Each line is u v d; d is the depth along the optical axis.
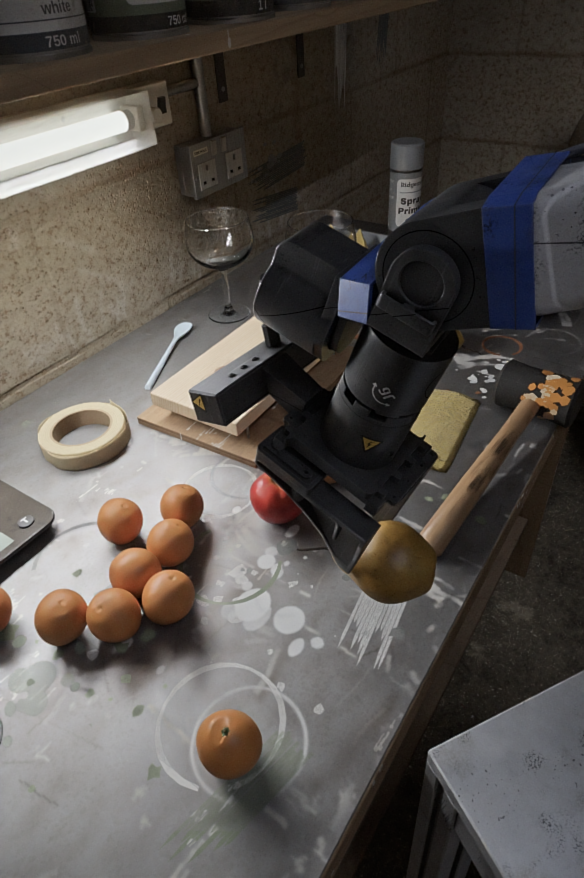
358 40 1.359
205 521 0.695
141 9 0.605
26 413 0.882
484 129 1.816
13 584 0.639
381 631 0.571
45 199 0.848
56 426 0.817
